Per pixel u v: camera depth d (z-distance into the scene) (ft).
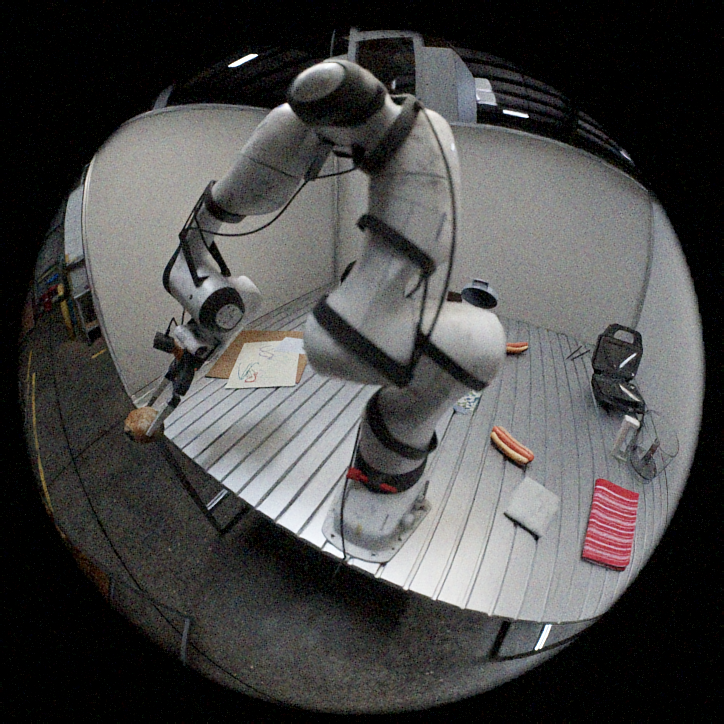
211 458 1.952
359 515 1.410
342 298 1.027
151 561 3.325
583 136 24.500
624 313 3.178
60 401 6.317
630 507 1.363
